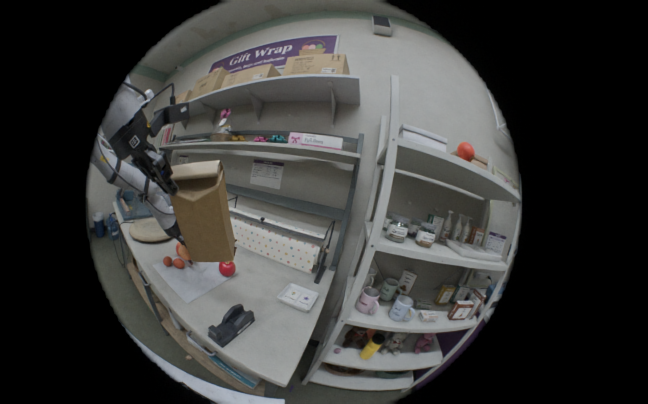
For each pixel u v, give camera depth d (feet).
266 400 0.630
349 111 2.818
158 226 2.364
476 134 1.867
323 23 2.653
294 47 2.984
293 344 1.126
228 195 3.868
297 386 2.021
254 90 2.751
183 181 0.856
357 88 2.154
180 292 1.312
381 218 1.519
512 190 0.787
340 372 2.058
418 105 2.329
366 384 1.776
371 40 2.370
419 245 1.639
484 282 1.790
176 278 1.497
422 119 2.347
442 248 1.607
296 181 3.269
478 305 1.096
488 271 1.764
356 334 2.164
